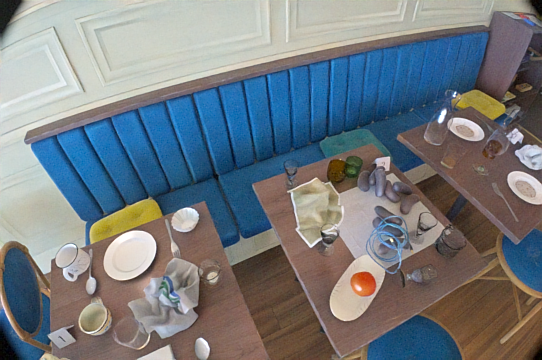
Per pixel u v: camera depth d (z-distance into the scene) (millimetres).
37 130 1040
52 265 894
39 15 806
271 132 1521
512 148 1250
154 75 1168
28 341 751
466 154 1224
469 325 1375
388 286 832
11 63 861
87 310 741
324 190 1054
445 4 1585
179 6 1023
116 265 890
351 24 1415
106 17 931
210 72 1267
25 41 834
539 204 1014
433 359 890
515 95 2183
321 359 1317
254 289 1573
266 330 1421
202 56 1201
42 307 960
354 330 751
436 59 1740
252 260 1695
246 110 1377
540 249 1142
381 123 1834
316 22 1331
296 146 1654
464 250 900
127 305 807
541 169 1148
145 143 1245
